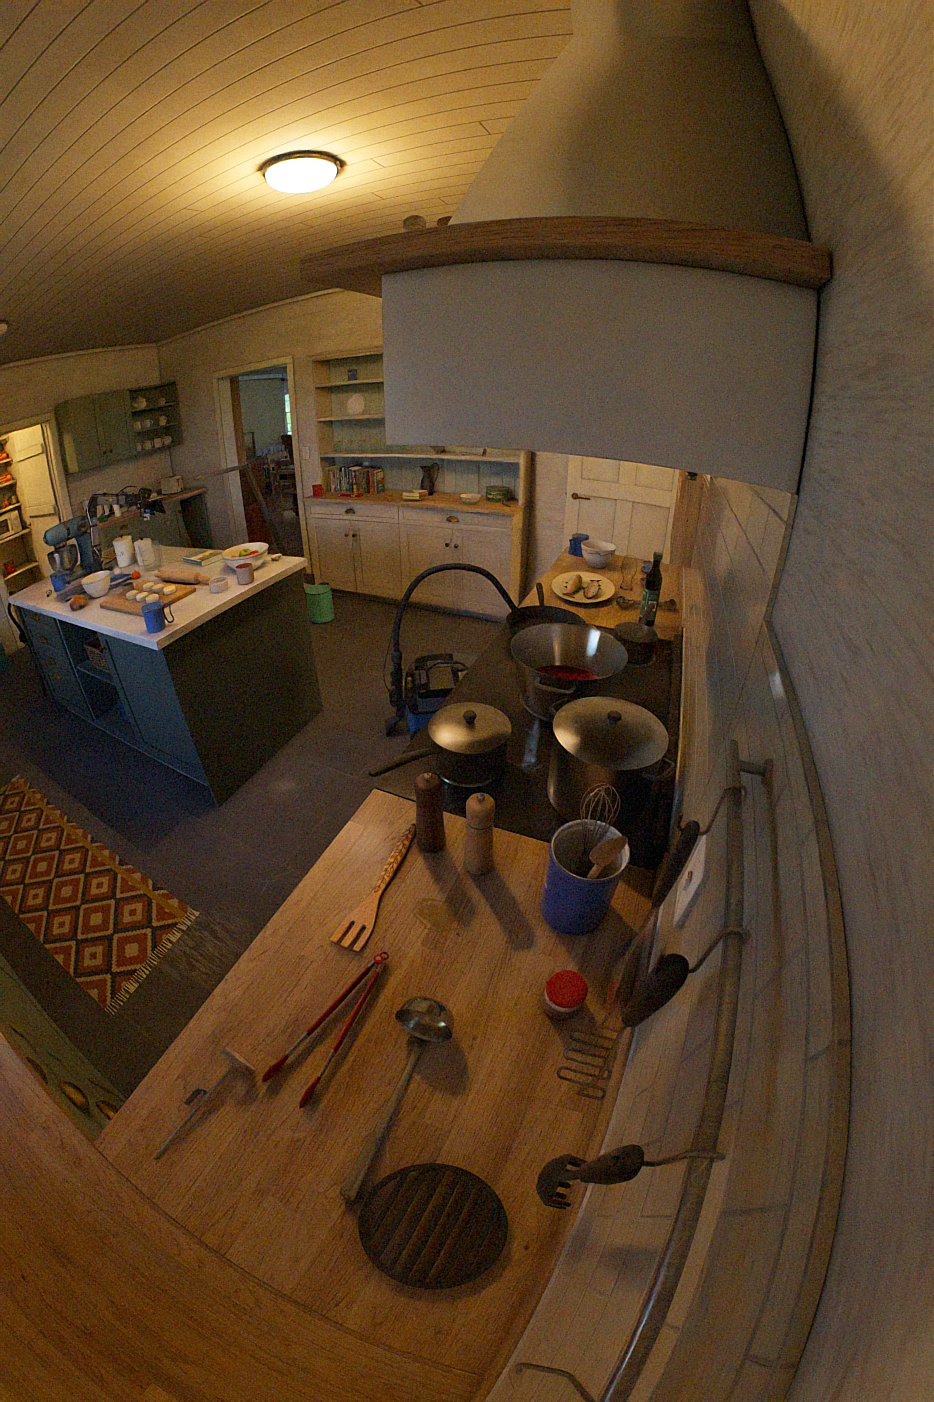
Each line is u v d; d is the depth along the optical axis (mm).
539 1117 501
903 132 77
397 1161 449
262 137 881
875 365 221
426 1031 613
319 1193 400
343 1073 554
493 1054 585
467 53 553
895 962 137
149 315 2891
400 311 495
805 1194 97
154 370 4206
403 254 414
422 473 3844
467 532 3512
